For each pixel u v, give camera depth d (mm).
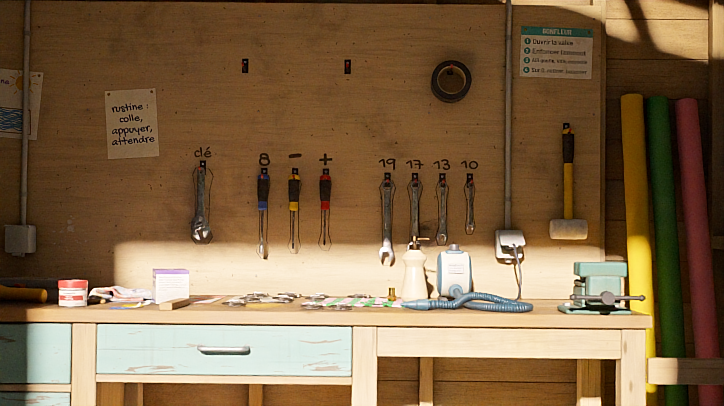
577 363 2835
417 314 2333
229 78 2888
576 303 2403
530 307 2387
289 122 2883
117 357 2347
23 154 2868
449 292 2612
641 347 2342
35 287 2585
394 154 2878
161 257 2875
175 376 2348
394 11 2890
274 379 2346
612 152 2939
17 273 2877
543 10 2886
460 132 2879
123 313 2338
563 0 2952
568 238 2817
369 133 2881
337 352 2343
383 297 2933
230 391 2929
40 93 2890
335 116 2883
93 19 2895
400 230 2872
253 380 2347
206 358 2345
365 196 2876
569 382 2924
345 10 2891
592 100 2878
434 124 2880
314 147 2881
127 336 2348
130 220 2879
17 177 2885
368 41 2888
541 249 2868
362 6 2891
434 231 2872
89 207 2881
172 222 2878
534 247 2868
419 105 2882
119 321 2337
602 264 2298
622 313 2336
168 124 2886
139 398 2806
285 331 2345
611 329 2348
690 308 2925
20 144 2887
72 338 2355
